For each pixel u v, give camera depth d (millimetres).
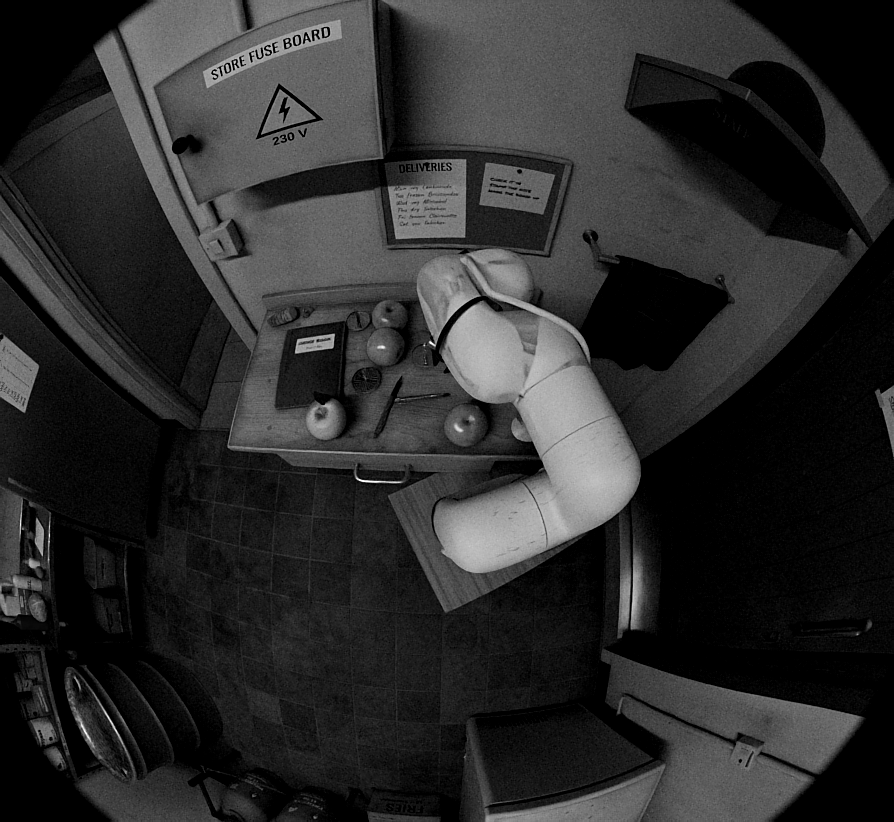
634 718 738
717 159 278
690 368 865
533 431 281
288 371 705
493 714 1129
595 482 233
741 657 443
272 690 1127
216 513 1482
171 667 977
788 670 221
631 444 245
